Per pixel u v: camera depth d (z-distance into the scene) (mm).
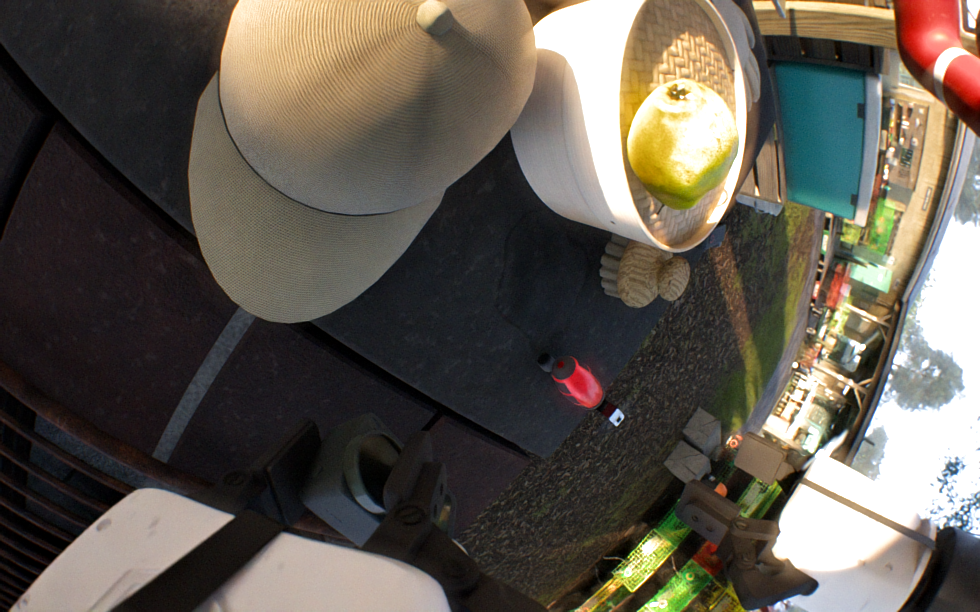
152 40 109
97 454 360
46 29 56
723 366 2546
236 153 153
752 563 123
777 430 7999
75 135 108
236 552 52
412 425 324
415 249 257
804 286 4186
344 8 96
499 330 331
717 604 2188
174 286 177
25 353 111
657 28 172
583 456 1663
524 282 325
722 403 3073
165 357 185
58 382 134
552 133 223
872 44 379
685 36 186
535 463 1436
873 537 91
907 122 3542
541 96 217
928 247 4546
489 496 444
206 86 142
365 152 132
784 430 7810
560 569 2442
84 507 310
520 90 161
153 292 169
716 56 213
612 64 165
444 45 119
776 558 135
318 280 201
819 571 99
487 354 334
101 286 145
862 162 728
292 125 118
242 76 106
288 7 91
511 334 341
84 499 141
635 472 2275
